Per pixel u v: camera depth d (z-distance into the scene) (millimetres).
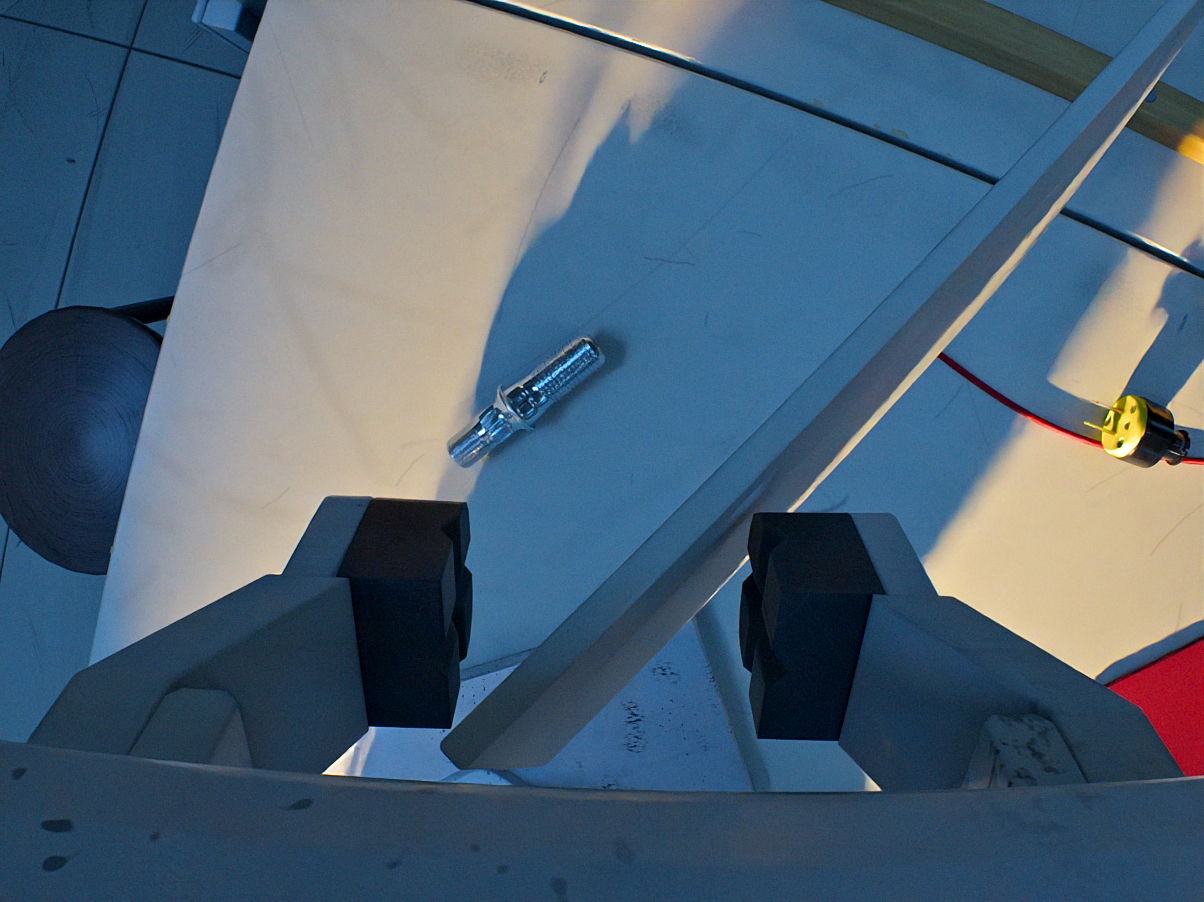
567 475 505
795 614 79
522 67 475
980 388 478
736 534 106
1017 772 57
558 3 469
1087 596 491
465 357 500
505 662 511
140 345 839
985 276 129
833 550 84
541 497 508
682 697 498
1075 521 486
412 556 82
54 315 842
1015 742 59
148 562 533
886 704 78
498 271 492
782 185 474
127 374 843
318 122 488
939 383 481
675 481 500
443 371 502
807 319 482
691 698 498
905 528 494
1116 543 485
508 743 80
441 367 502
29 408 856
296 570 79
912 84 460
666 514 503
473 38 475
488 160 484
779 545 85
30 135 1270
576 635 72
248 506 522
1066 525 486
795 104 477
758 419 492
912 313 81
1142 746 58
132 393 845
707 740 501
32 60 1253
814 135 468
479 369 500
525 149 481
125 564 534
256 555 526
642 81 471
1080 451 480
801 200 474
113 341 840
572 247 487
